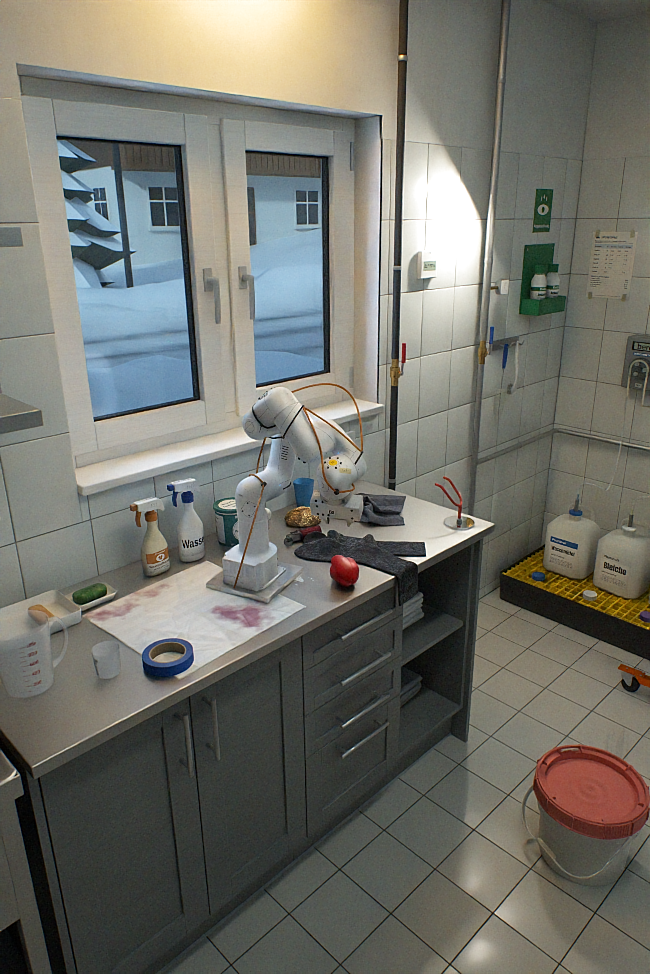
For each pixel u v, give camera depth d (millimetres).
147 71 1712
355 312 2605
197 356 2172
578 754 2191
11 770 1261
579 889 2031
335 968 1822
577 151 3197
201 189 2015
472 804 2329
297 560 2035
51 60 1554
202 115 1982
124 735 1453
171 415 2131
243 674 1663
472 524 2249
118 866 1542
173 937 1717
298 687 1822
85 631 1689
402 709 2527
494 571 3628
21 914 1359
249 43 1889
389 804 2331
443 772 2464
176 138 1923
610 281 3291
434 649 2564
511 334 3180
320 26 2037
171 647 1601
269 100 1999
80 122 1734
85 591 1799
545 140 2994
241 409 2318
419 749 2500
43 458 1765
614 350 3362
